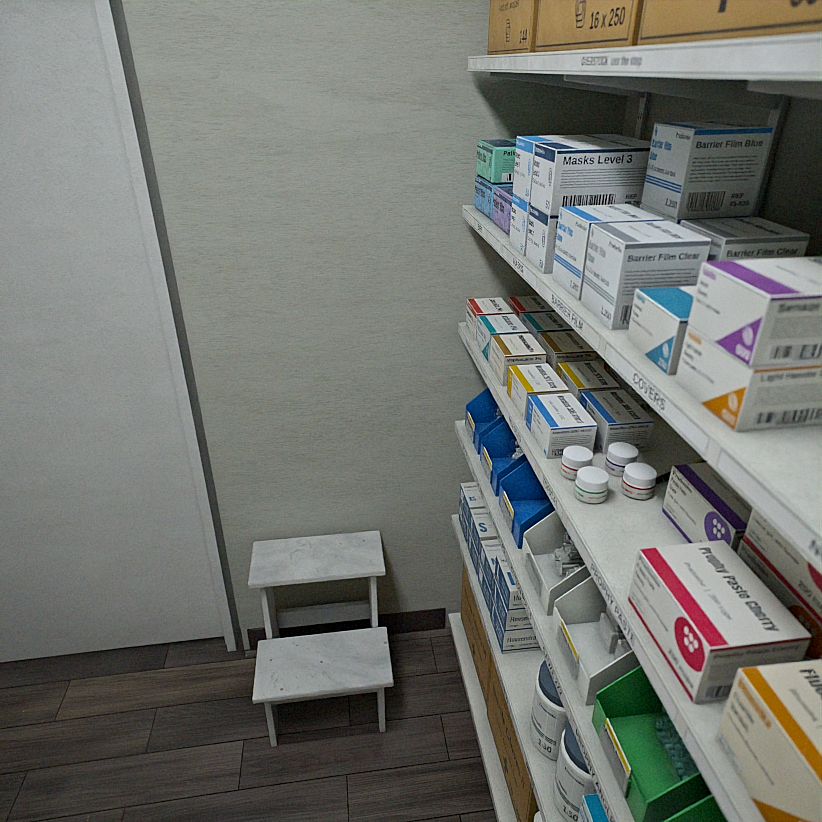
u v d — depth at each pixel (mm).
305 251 1620
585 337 874
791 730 559
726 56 544
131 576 2112
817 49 448
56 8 1376
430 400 1876
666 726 978
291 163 1518
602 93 1540
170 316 1653
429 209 1613
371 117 1495
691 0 647
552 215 1017
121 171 1537
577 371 1304
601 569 884
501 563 1547
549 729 1293
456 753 1914
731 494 893
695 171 874
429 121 1516
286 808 1778
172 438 1892
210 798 1804
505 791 1716
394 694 2090
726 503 874
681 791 844
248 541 2031
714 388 627
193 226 1556
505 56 1158
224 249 1591
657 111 1422
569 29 948
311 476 1946
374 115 1494
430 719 2011
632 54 701
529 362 1369
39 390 1767
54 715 2037
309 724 1998
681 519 945
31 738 1970
